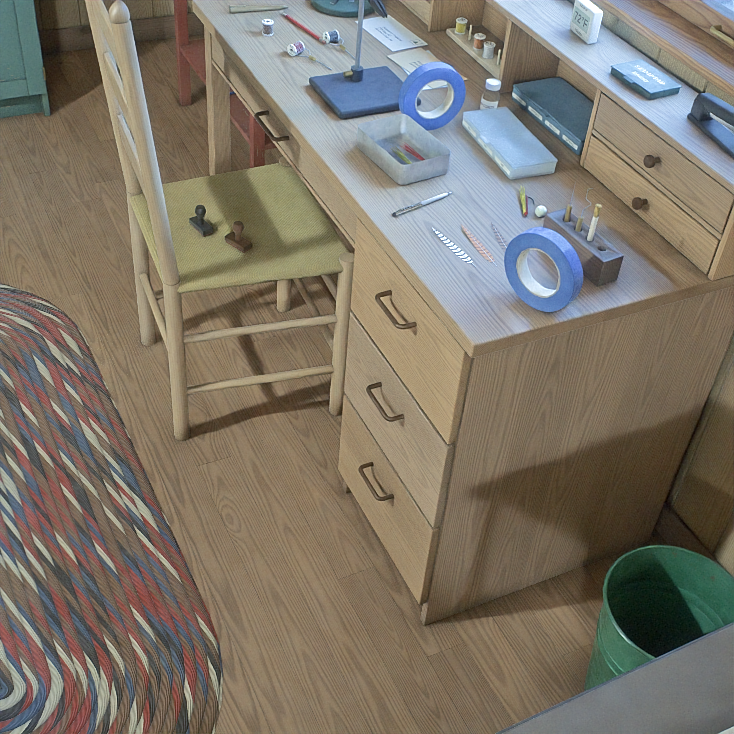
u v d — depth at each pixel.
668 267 1.709
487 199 1.824
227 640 1.995
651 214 1.783
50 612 2.005
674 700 1.165
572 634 2.063
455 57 2.240
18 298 2.704
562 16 2.022
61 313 2.672
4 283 2.756
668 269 1.705
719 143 1.674
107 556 2.113
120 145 2.225
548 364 1.671
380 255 1.756
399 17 2.374
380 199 1.798
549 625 2.075
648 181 1.774
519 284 1.598
